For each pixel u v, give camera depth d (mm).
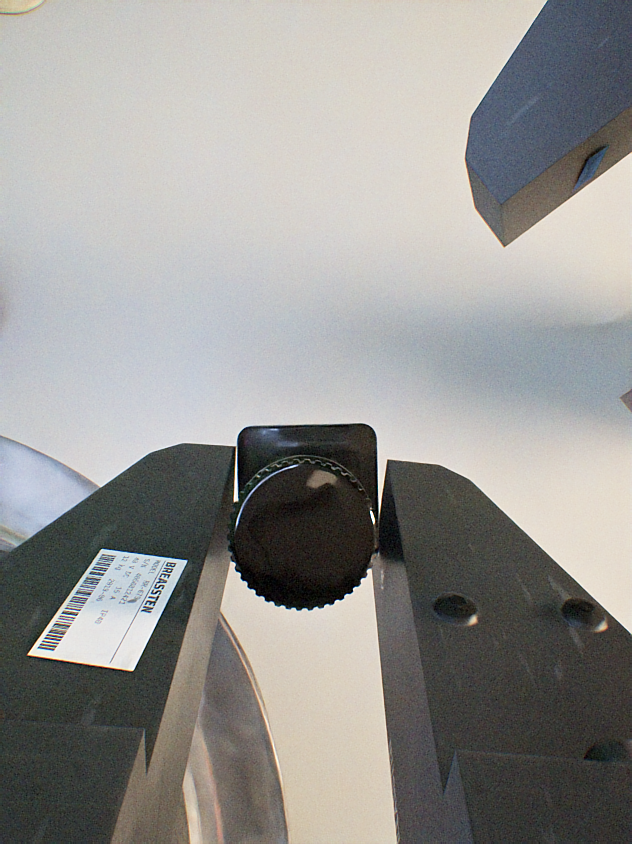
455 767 62
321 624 412
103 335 454
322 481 82
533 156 107
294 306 475
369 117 534
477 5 585
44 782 55
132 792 58
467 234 509
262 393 453
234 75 533
